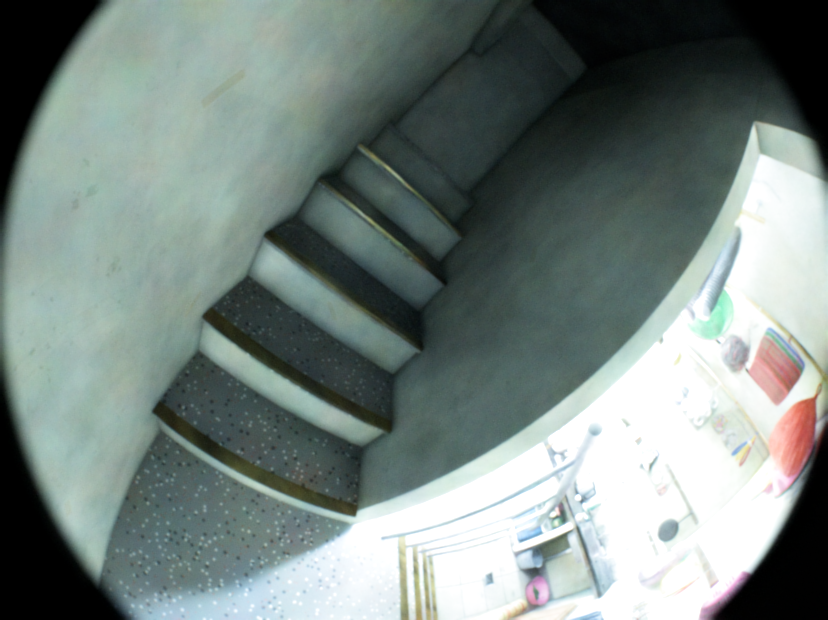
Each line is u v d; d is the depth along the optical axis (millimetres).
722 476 667
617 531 1257
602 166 579
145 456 321
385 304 914
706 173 247
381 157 1215
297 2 135
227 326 540
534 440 420
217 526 361
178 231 248
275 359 601
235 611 181
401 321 911
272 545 434
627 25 518
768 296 374
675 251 291
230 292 617
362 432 750
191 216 263
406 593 523
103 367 146
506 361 534
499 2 593
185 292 355
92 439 105
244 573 302
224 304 574
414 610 558
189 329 446
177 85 101
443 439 538
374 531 694
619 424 2052
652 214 366
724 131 190
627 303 349
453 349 730
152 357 298
